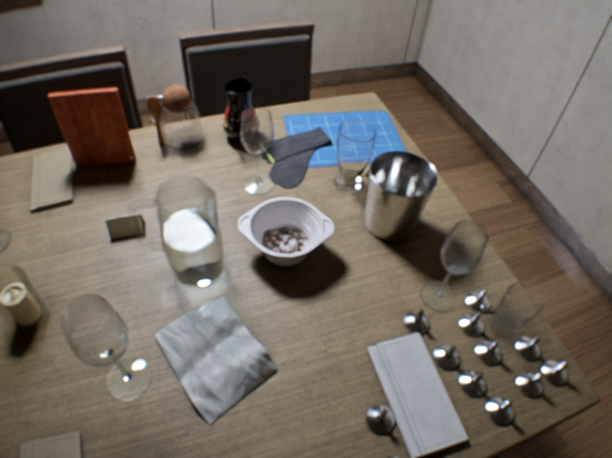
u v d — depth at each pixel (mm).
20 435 621
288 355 749
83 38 1976
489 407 698
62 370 698
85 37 1976
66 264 840
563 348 782
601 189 1694
